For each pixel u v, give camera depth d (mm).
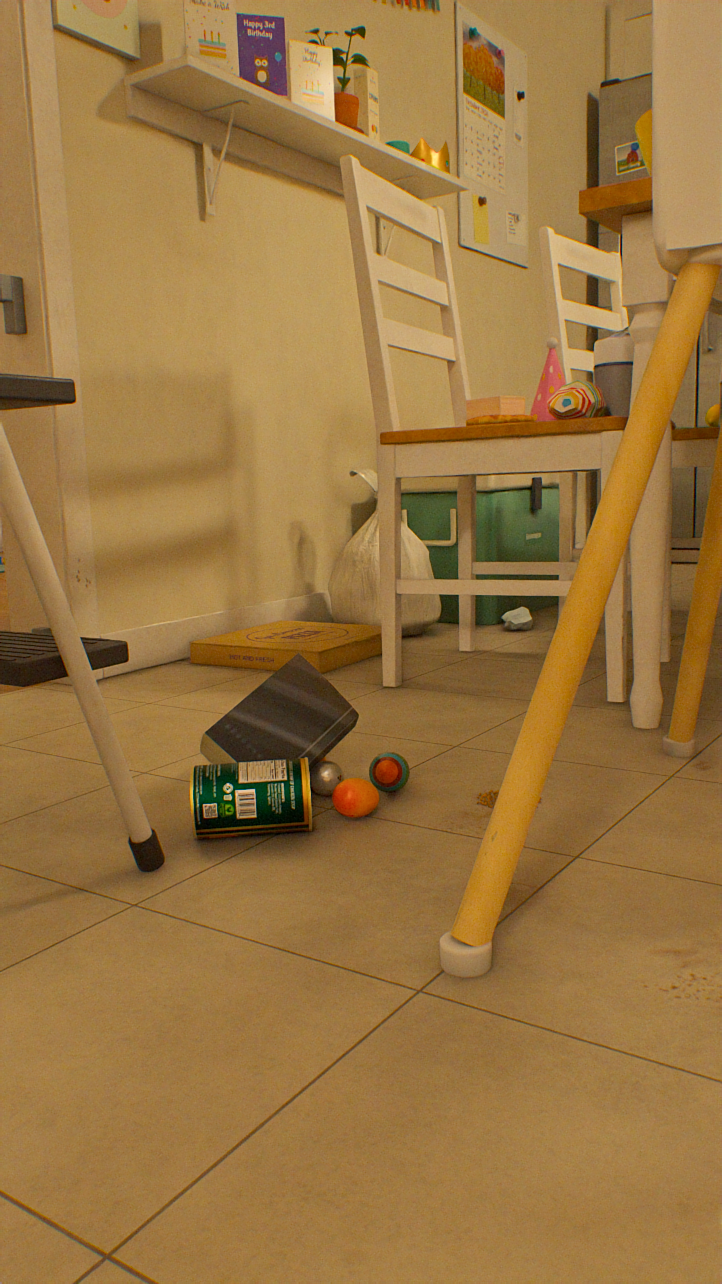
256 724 1190
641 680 1474
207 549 2233
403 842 1058
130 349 2011
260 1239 514
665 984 752
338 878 970
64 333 1862
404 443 1748
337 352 2586
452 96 2976
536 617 2621
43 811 1198
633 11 3802
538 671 1924
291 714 1216
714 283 809
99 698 925
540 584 1676
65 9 1807
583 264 2409
